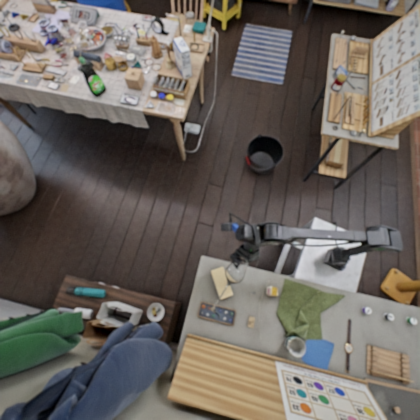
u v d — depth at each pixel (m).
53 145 2.487
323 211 2.264
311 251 1.428
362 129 1.602
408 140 2.541
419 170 2.422
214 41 3.020
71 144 2.493
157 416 0.820
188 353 1.100
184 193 2.316
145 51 1.911
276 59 2.916
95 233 2.176
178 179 2.366
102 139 2.521
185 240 2.161
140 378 0.829
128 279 2.043
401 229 2.211
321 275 1.382
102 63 1.832
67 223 2.205
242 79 2.811
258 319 1.251
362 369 1.179
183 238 2.167
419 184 2.369
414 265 2.101
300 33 3.081
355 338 1.225
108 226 2.199
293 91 2.756
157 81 1.748
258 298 1.286
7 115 2.611
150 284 2.030
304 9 3.239
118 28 1.998
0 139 1.714
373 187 2.352
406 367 1.166
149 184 2.345
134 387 0.778
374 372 1.158
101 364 0.715
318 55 2.951
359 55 1.882
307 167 2.422
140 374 0.840
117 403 0.684
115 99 1.745
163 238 2.165
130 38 1.959
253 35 3.055
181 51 1.617
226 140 2.524
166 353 1.121
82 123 2.584
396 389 1.152
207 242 2.156
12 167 1.789
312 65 2.894
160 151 2.472
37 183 2.340
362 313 1.265
